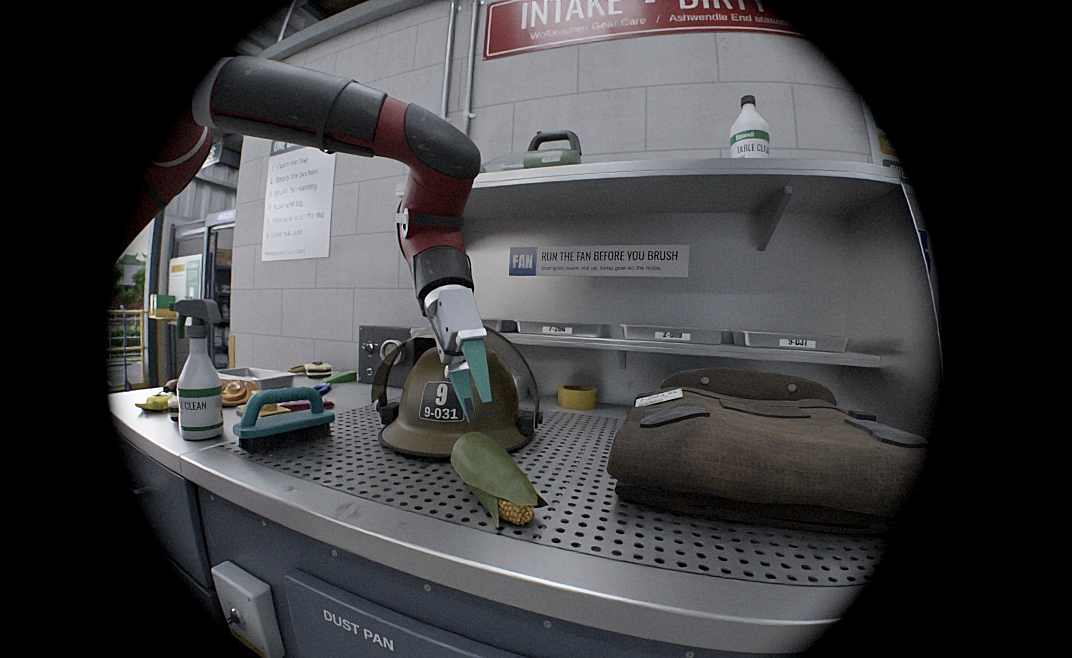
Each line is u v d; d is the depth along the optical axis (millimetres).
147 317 4116
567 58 1044
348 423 703
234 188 5148
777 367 872
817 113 836
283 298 1458
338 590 397
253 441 504
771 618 237
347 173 1325
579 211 975
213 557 503
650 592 277
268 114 343
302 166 1398
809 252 835
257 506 403
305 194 1395
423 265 478
